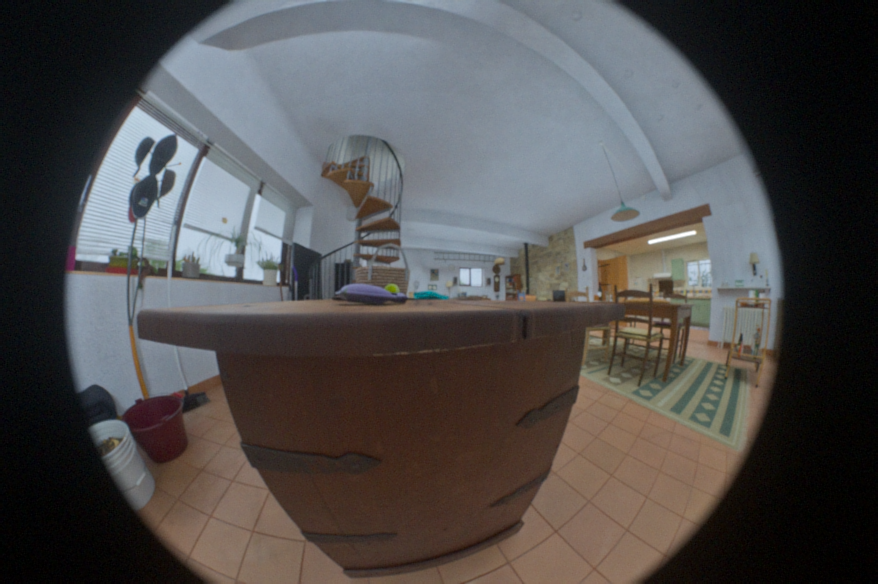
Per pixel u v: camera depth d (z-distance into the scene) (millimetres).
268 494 300
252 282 1730
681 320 2150
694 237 1461
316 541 110
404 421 154
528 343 195
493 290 8334
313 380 131
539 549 161
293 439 122
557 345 213
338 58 660
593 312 156
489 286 8286
